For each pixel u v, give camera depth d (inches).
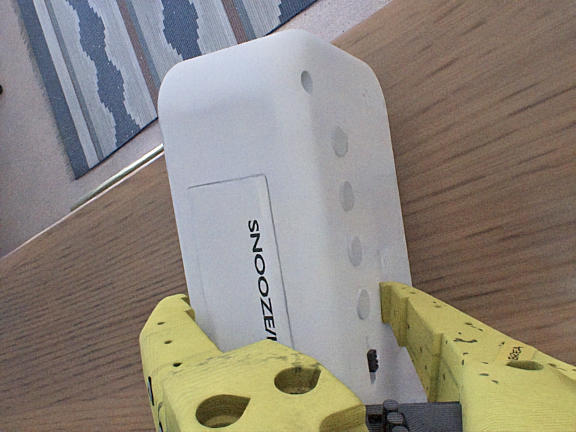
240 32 45.33
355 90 5.03
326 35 40.57
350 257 4.33
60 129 64.11
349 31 6.42
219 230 4.20
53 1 61.17
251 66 3.97
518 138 5.43
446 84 5.80
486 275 5.83
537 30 5.19
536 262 5.50
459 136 5.79
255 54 4.01
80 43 59.20
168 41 50.75
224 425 2.05
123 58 55.14
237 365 2.39
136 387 10.18
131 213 9.50
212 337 4.46
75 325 11.21
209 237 4.26
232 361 2.47
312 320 3.93
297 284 3.95
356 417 1.99
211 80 4.18
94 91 58.94
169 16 50.19
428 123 5.98
